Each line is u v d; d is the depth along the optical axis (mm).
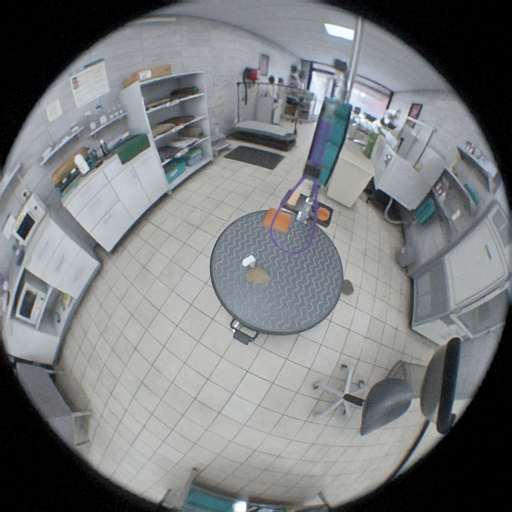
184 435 625
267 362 983
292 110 3568
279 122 3480
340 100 129
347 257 1413
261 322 551
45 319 624
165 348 985
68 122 375
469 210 402
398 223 1740
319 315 563
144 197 1406
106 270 1254
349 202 1731
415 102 927
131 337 986
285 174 2018
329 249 709
